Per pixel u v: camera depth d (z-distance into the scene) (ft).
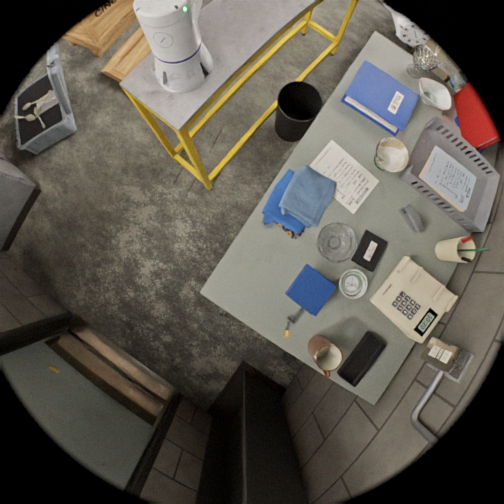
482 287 2.134
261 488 2.112
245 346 4.831
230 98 5.116
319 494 2.251
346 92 2.520
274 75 5.159
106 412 3.611
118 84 5.119
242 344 4.832
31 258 4.880
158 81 2.532
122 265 4.896
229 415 4.681
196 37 2.027
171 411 4.112
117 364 4.760
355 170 2.617
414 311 2.350
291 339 2.512
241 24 2.584
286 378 4.802
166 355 4.804
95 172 4.999
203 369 4.796
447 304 2.301
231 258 2.553
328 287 2.384
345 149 2.632
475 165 2.608
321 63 5.191
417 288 2.407
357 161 2.626
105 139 5.042
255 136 5.072
